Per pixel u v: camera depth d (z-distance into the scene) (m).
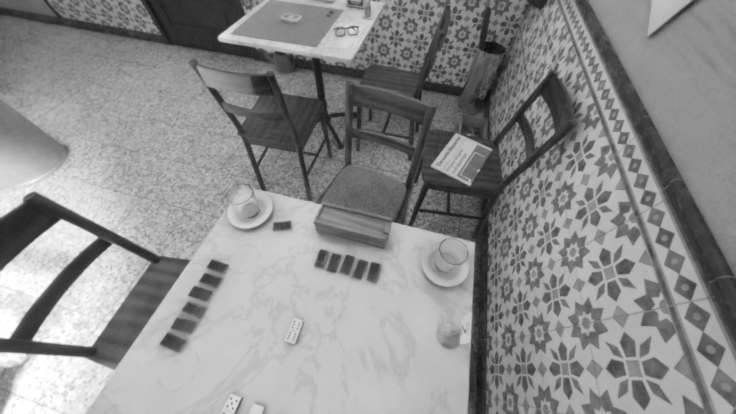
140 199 1.601
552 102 0.993
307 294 0.596
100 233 0.748
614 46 0.772
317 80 1.675
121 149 1.828
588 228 0.702
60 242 1.431
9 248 0.610
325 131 1.624
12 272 1.333
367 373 0.515
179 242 1.451
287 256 0.646
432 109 0.854
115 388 0.490
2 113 1.453
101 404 0.477
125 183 1.665
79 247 1.418
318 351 0.534
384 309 0.583
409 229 0.698
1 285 1.296
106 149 1.824
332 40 1.266
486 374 1.076
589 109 0.819
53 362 1.125
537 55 1.348
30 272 1.336
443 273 0.627
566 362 0.667
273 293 0.595
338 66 2.364
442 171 1.190
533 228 0.982
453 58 2.061
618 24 0.777
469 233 1.535
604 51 0.797
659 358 0.459
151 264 0.920
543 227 0.917
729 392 0.363
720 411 0.367
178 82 2.291
